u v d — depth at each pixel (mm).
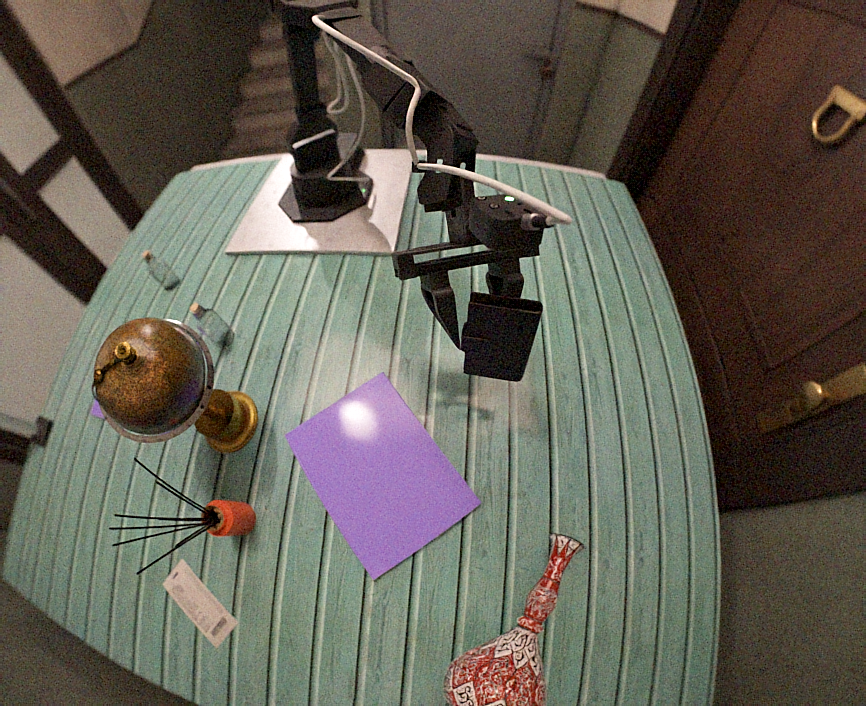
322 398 463
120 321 525
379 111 1274
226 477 405
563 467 421
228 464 414
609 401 464
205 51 1332
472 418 453
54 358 908
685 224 745
